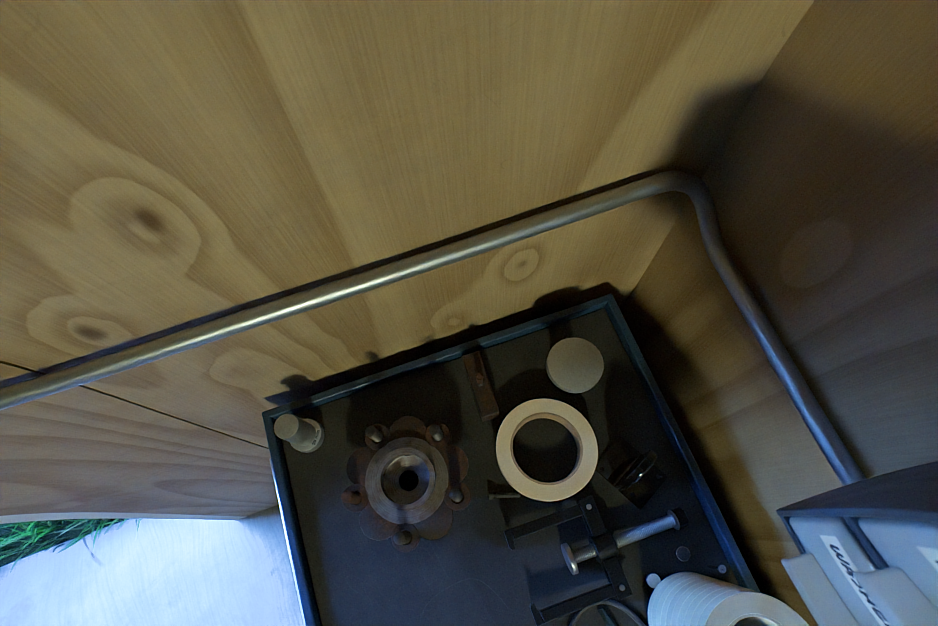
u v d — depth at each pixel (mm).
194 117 268
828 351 422
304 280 441
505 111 337
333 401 656
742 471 622
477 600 570
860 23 323
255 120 282
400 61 278
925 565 213
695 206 495
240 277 408
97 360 428
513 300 636
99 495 808
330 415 650
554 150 392
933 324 336
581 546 582
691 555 572
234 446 806
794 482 527
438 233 442
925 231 322
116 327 414
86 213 301
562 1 277
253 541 1410
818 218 388
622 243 589
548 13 281
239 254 381
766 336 463
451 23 267
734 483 652
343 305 504
